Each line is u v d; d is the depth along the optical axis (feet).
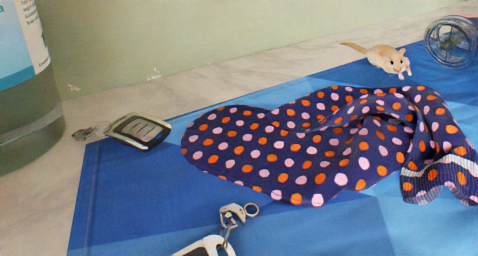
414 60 1.303
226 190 0.707
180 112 0.993
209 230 0.618
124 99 1.069
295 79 1.171
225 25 1.315
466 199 0.662
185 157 0.800
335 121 0.863
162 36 1.196
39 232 0.624
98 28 1.080
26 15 0.755
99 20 1.076
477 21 1.711
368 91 1.053
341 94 1.031
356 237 0.599
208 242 0.570
